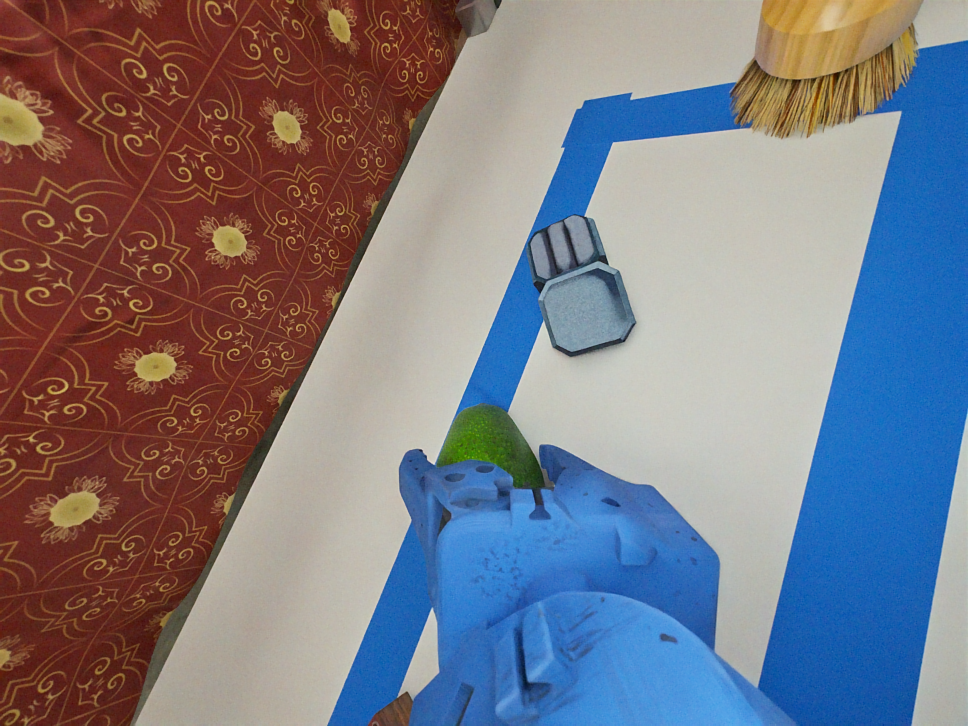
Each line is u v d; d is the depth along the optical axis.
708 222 0.195
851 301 0.154
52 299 0.205
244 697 0.241
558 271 0.205
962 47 0.165
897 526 0.128
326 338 0.330
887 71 0.168
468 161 0.313
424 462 0.147
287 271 0.298
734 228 0.187
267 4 0.249
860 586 0.127
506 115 0.309
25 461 0.219
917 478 0.129
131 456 0.259
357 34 0.312
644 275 0.202
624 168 0.232
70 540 0.237
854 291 0.155
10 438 0.212
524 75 0.314
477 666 0.070
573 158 0.256
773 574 0.139
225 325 0.272
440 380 0.249
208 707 0.254
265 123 0.269
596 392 0.194
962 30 0.168
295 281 0.305
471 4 0.348
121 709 0.282
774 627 0.134
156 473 0.272
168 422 0.268
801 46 0.159
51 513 0.229
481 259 0.268
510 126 0.301
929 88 0.166
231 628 0.268
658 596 0.080
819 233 0.168
